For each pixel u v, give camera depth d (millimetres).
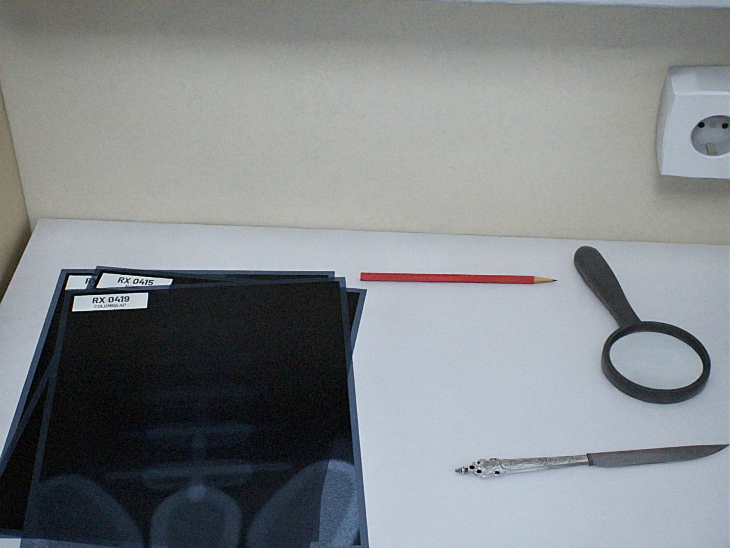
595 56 1058
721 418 995
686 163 1063
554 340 1065
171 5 1057
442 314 1091
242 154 1143
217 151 1143
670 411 1001
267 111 1113
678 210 1147
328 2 1045
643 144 1107
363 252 1158
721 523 915
